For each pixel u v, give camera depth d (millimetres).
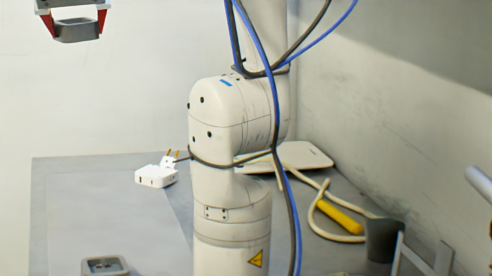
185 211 1294
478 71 967
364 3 1347
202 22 1694
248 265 822
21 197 1690
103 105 1689
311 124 1640
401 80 1202
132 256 1109
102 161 1577
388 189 1248
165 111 1707
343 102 1455
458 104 1020
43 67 1663
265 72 801
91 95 1683
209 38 1700
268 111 811
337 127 1487
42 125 1677
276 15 805
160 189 1395
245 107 804
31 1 1645
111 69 1682
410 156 1168
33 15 1648
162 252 1122
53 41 1660
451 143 1038
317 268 1053
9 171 1680
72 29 1187
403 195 1190
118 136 1700
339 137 1476
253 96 812
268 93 820
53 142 1684
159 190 1390
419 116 1139
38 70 1663
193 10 1689
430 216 1096
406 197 1179
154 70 1693
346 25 1435
